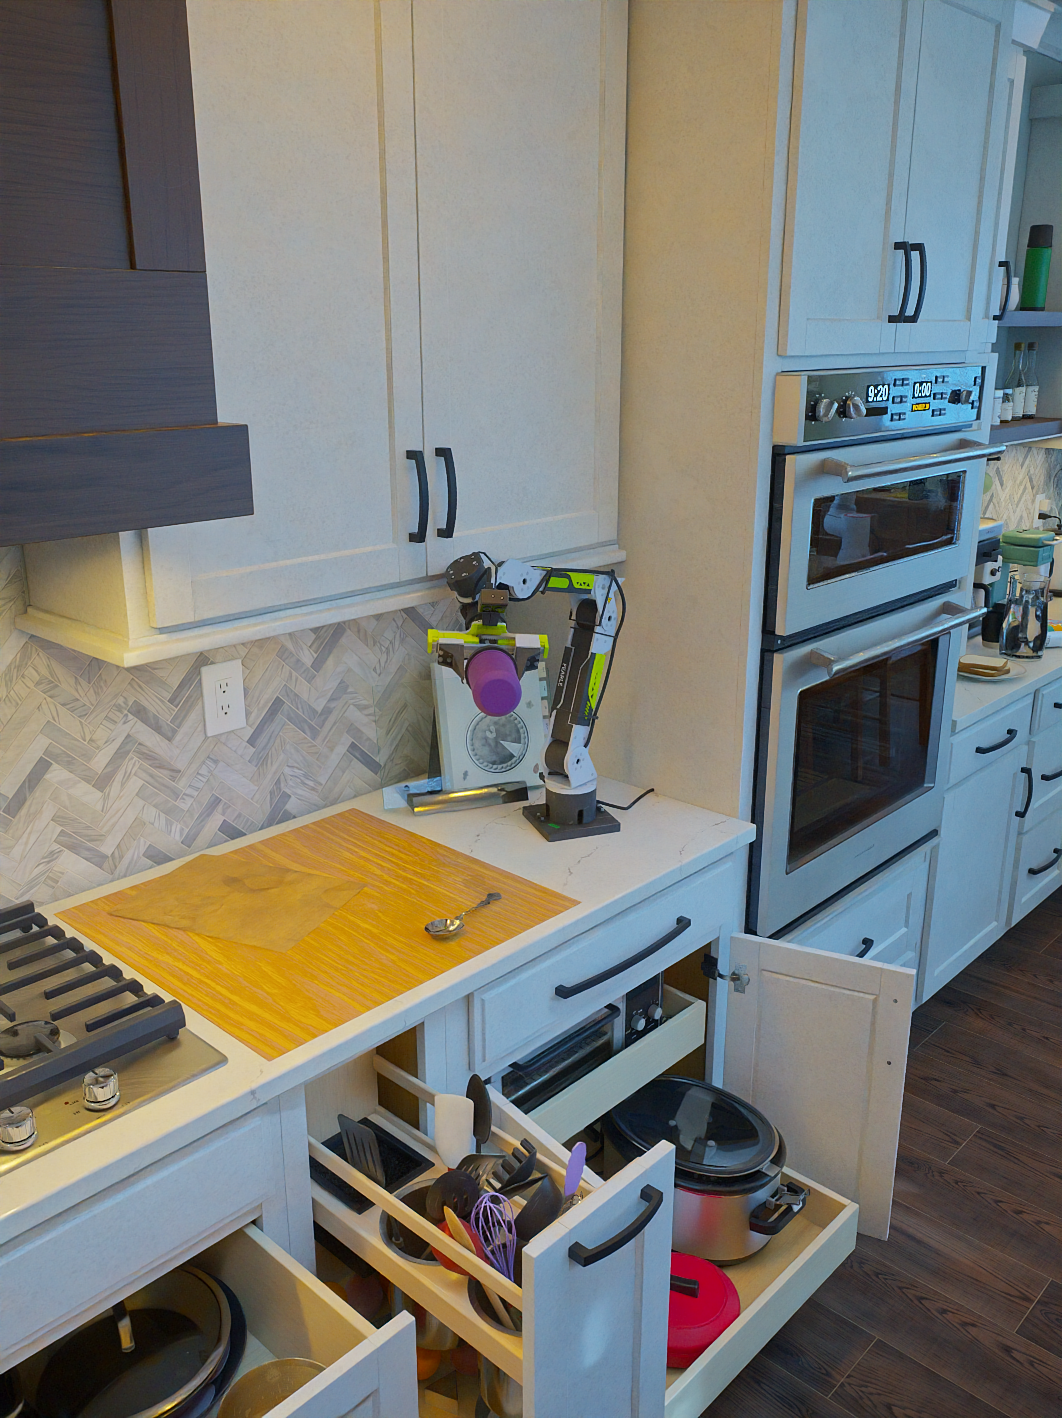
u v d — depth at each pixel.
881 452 2.264
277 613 1.757
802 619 2.175
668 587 2.245
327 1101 1.752
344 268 1.710
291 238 1.637
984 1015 3.275
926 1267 2.398
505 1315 1.475
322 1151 1.594
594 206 2.056
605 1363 1.449
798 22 1.878
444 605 2.415
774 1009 2.264
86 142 1.180
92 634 1.659
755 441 2.049
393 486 1.851
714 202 2.004
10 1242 1.283
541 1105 2.008
